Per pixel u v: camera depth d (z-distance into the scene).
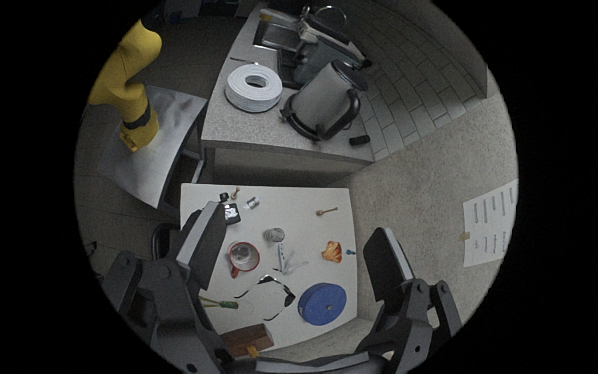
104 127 0.606
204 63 1.397
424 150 0.413
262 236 0.496
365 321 0.488
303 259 0.530
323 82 0.345
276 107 0.468
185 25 1.405
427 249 0.364
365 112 0.651
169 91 0.476
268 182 0.733
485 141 0.181
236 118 0.397
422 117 0.401
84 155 0.402
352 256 0.626
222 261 0.412
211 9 1.918
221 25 1.791
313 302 0.431
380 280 0.060
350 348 0.310
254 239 0.481
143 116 0.298
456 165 0.297
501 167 0.130
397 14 0.316
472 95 0.187
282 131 0.450
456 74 0.217
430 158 0.392
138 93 0.223
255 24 0.634
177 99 0.491
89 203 0.410
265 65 0.516
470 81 0.174
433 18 0.113
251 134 0.404
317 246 0.570
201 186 0.452
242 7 1.817
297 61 0.440
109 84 0.098
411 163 0.465
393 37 0.407
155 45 0.156
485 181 0.190
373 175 0.628
